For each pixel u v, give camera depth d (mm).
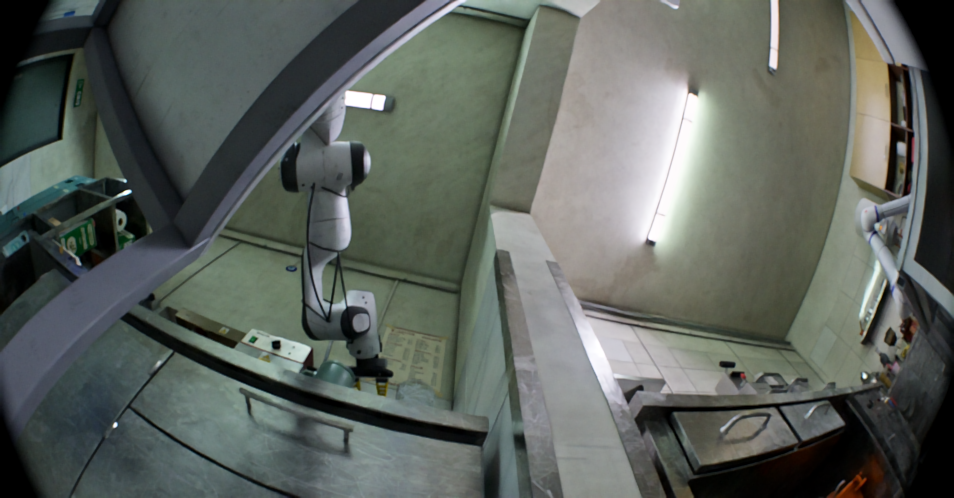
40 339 73
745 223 2353
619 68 1981
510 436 517
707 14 1737
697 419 541
